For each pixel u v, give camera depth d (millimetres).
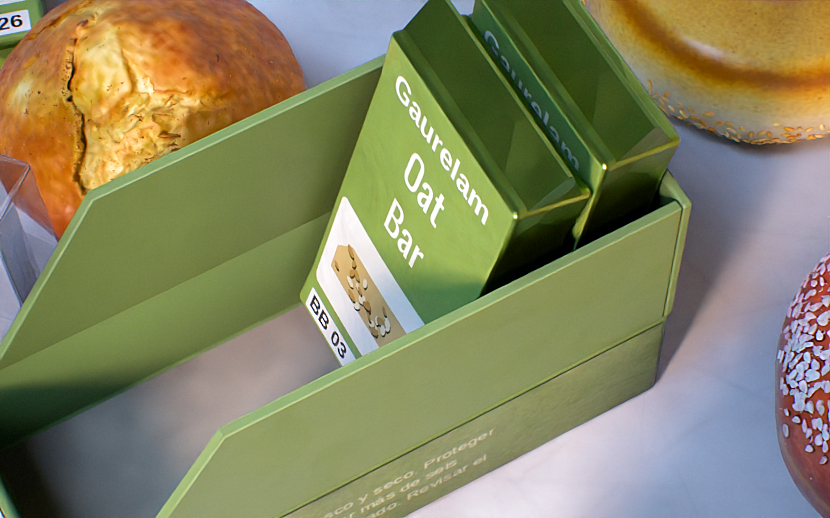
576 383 522
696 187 586
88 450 546
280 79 536
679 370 558
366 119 493
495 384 496
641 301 500
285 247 537
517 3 468
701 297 568
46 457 546
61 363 527
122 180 475
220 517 477
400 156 482
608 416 552
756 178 587
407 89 471
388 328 511
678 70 568
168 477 542
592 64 454
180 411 551
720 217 581
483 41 475
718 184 586
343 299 529
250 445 453
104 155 516
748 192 584
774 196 583
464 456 523
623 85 449
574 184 446
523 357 491
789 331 531
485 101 456
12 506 496
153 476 542
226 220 511
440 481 529
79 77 514
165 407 552
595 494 541
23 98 527
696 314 566
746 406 552
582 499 540
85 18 525
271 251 535
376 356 451
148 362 550
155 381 556
